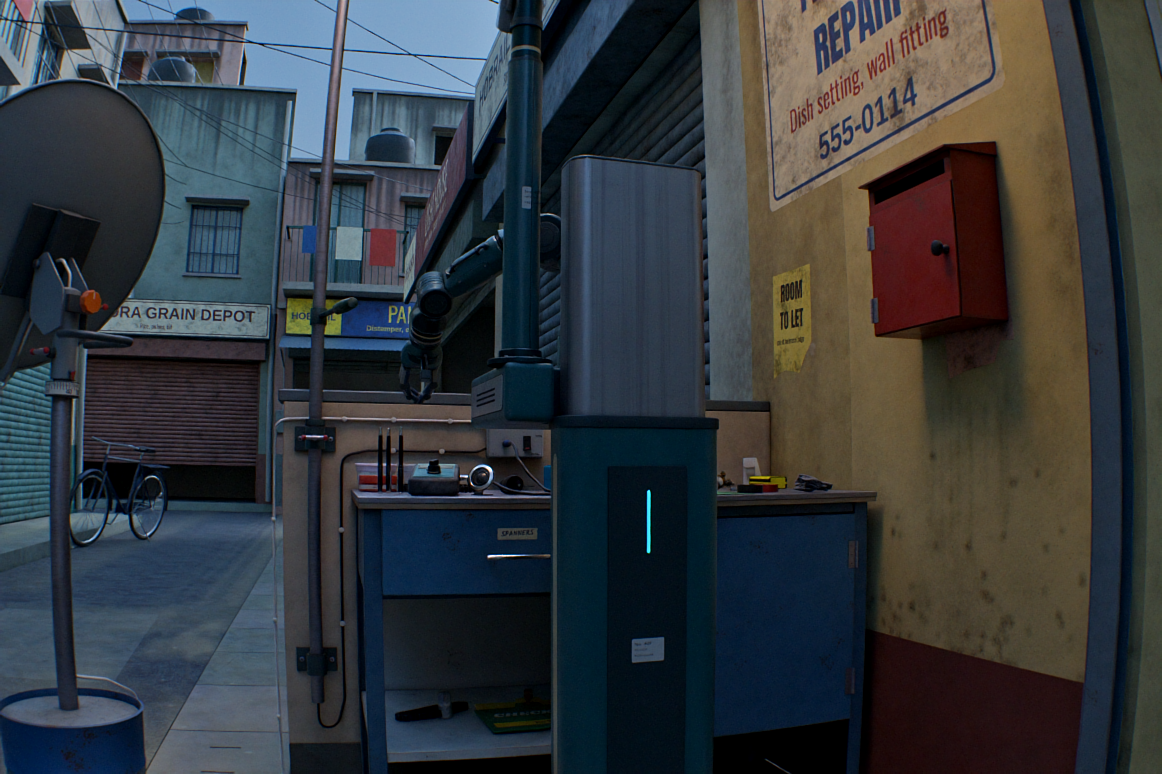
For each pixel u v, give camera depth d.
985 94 1.591
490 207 5.759
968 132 1.650
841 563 1.900
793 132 2.352
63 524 1.527
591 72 3.682
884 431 1.937
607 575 1.163
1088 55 1.279
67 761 1.366
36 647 3.299
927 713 1.714
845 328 2.105
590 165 1.219
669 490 1.196
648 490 1.187
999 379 1.573
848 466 2.075
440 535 1.658
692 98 3.260
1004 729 1.483
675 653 1.180
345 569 2.113
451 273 1.565
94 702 1.596
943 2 1.697
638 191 1.237
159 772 2.060
